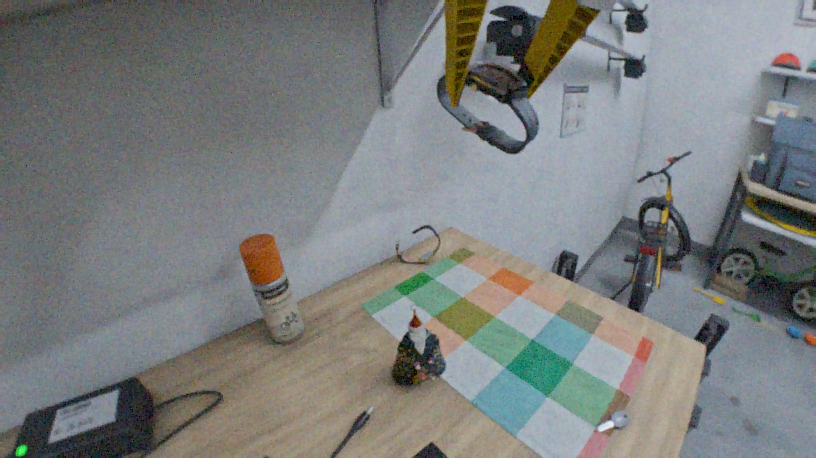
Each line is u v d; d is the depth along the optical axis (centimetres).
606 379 31.3
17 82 17.4
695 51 142.1
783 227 98.6
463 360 37.5
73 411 22.4
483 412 30.6
